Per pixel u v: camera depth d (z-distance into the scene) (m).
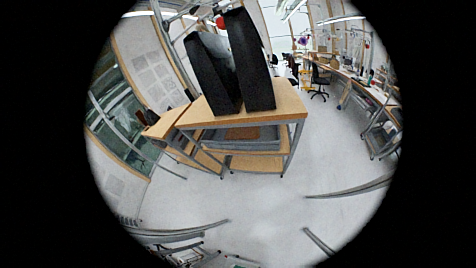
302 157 1.062
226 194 0.996
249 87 0.282
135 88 1.179
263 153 0.557
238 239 0.484
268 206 0.756
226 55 0.310
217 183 1.148
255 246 0.381
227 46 0.332
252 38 0.174
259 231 0.535
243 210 0.787
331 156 0.863
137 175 1.015
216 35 0.261
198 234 0.484
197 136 0.892
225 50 0.309
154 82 1.787
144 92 1.512
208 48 0.212
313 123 1.380
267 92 0.280
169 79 2.318
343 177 0.578
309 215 0.492
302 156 1.072
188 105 0.741
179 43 2.352
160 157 1.916
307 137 1.246
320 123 1.317
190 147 0.798
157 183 1.272
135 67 1.055
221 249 0.365
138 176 1.032
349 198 0.343
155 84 1.833
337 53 1.515
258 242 0.420
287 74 3.496
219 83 0.289
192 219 0.717
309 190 0.716
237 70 0.246
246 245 0.406
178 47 2.369
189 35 0.173
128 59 0.752
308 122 1.438
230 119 0.372
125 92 0.938
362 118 0.876
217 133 0.813
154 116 0.791
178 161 1.490
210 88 0.313
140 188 0.974
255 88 0.282
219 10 0.317
